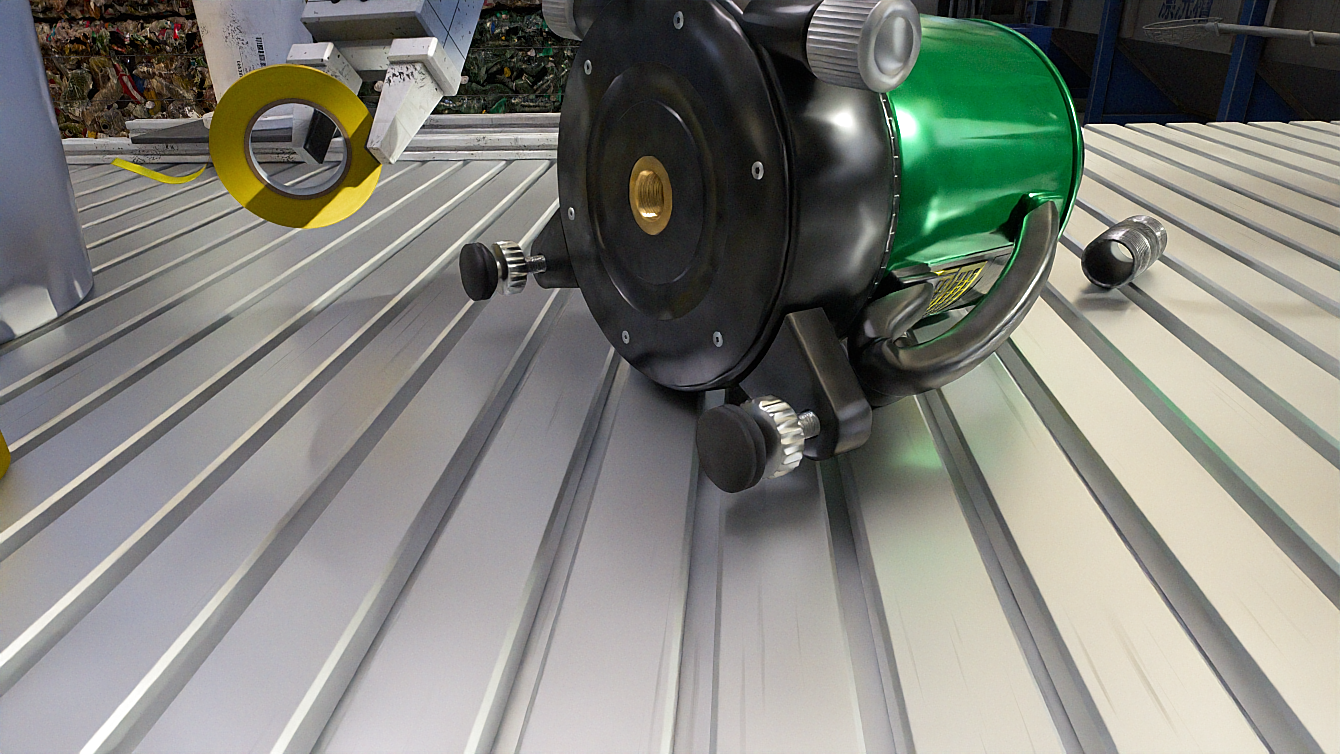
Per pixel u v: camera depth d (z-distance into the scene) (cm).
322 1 38.1
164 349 36.3
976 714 17.2
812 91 23.2
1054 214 29.4
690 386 29.0
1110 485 25.2
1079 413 28.9
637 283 30.0
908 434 27.8
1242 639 18.9
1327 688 17.6
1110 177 62.2
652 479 25.7
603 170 30.4
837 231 24.0
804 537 22.8
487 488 25.5
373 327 38.9
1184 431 28.4
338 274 45.3
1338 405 28.9
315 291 42.8
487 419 30.6
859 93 24.1
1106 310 37.6
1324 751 16.2
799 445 22.8
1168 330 37.2
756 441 21.8
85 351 36.8
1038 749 16.4
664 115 26.7
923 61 27.4
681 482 25.5
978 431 27.9
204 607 20.8
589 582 21.3
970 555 21.9
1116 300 38.8
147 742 17.1
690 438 28.0
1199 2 305.9
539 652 20.8
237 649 19.4
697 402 30.4
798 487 25.1
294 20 76.7
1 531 24.0
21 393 33.5
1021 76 30.5
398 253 48.7
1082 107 588.2
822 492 25.0
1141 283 40.8
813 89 23.2
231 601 21.7
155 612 20.7
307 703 18.0
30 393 32.5
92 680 18.7
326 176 69.9
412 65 36.7
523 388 31.8
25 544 23.4
